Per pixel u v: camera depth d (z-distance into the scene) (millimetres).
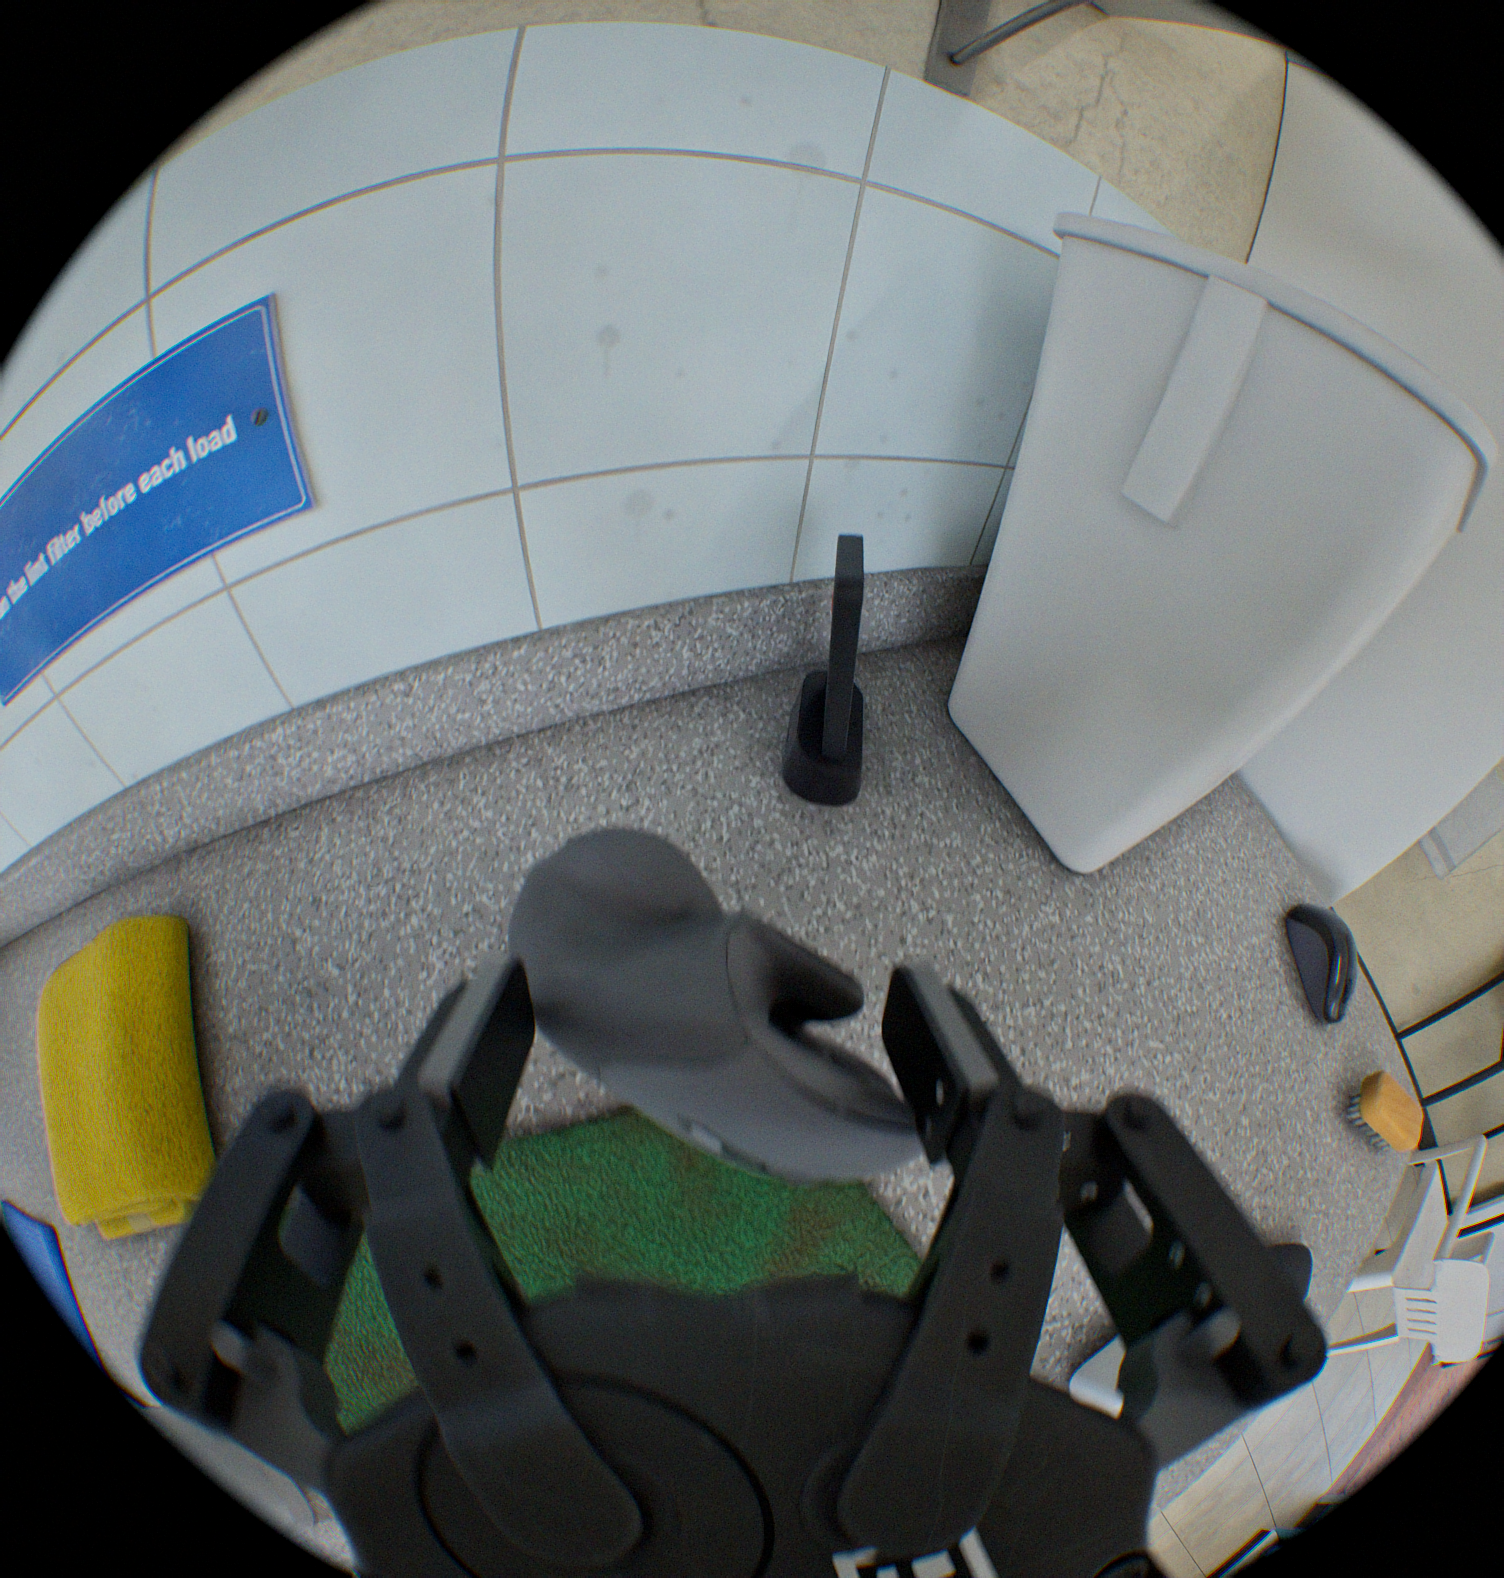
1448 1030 810
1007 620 267
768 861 270
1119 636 206
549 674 271
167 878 189
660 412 202
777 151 113
